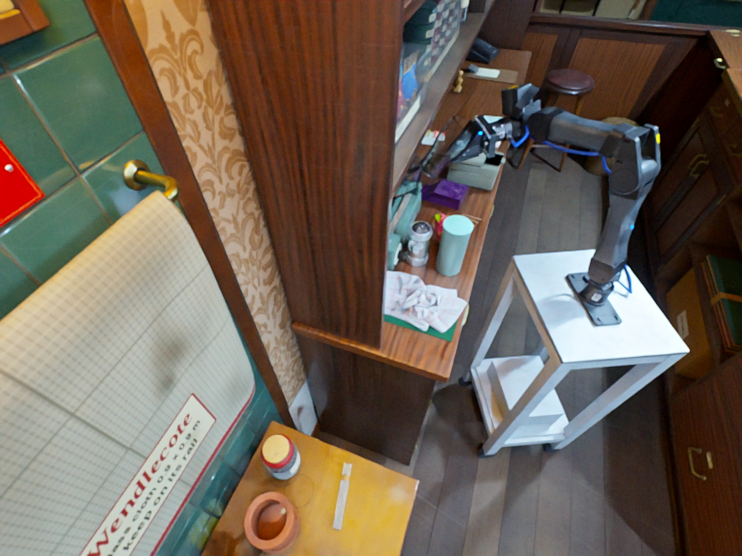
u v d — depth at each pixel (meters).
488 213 1.320
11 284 0.372
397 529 0.873
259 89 0.556
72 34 0.362
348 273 0.801
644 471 1.603
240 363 0.644
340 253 0.762
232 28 0.503
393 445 1.519
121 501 0.470
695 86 2.545
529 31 2.662
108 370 0.396
